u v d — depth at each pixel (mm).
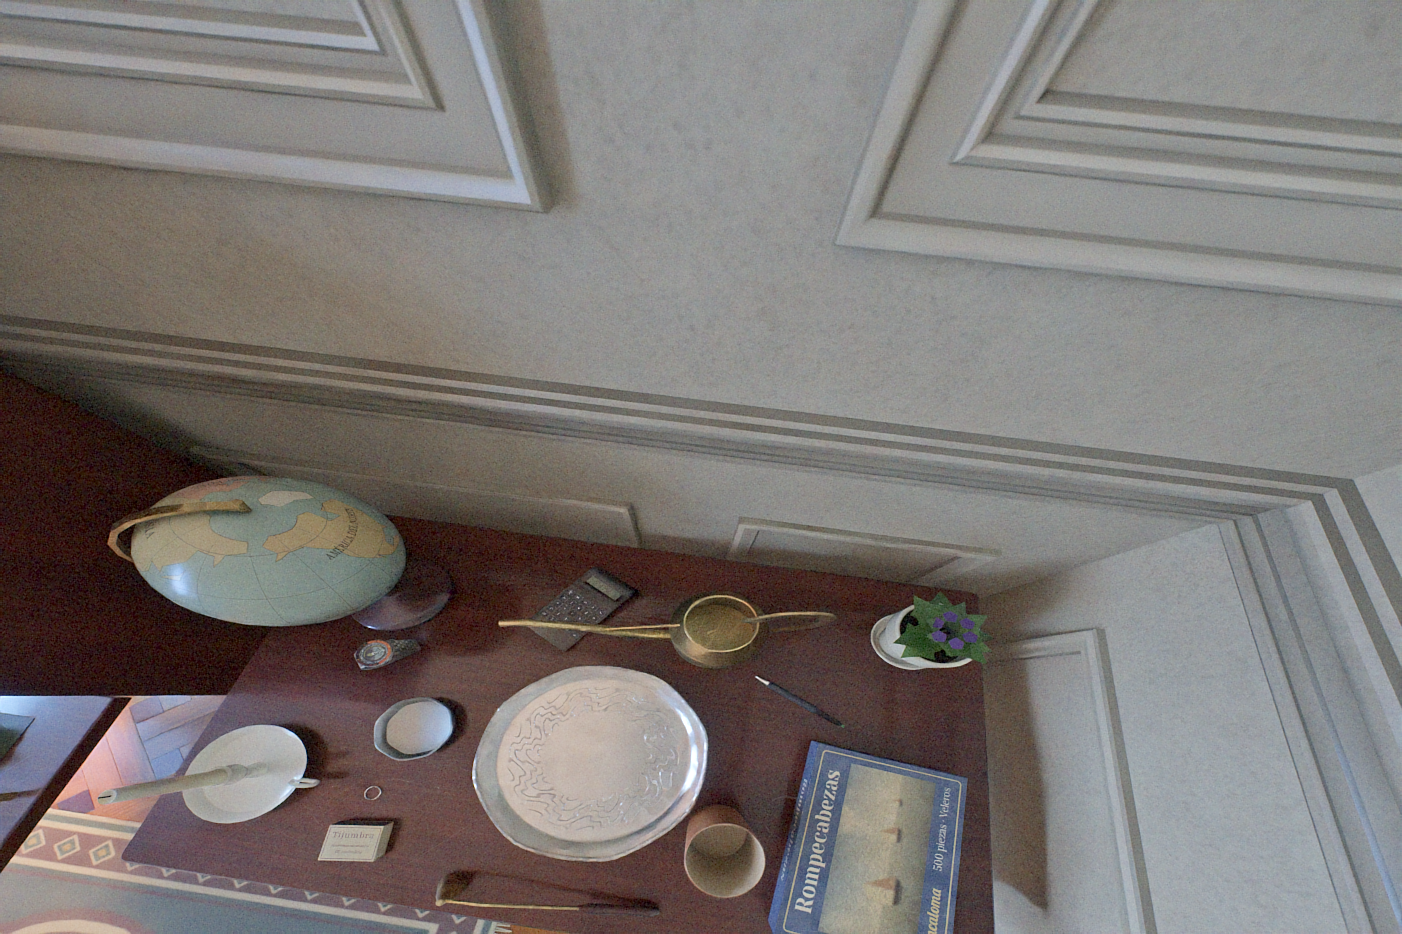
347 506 442
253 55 198
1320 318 249
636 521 701
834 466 444
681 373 363
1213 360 284
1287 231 207
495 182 230
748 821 545
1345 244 208
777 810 551
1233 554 439
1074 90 176
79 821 1126
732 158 214
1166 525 490
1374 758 318
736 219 241
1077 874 530
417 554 685
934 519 553
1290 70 164
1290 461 364
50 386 535
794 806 554
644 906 499
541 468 566
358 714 585
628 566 686
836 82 184
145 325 398
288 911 1062
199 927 1044
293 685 598
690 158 217
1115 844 483
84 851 1100
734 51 179
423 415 460
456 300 322
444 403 415
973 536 585
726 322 308
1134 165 189
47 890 1066
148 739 1217
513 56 187
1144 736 492
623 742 565
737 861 503
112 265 335
